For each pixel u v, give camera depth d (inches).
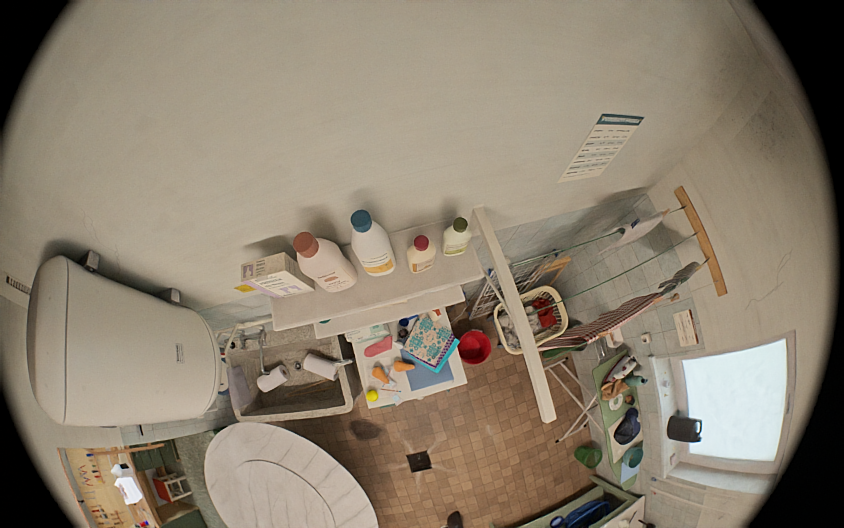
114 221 11.83
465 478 70.76
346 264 24.16
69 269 8.52
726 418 18.86
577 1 7.56
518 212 33.64
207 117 10.05
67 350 6.06
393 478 71.84
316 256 19.56
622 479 37.79
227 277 27.75
